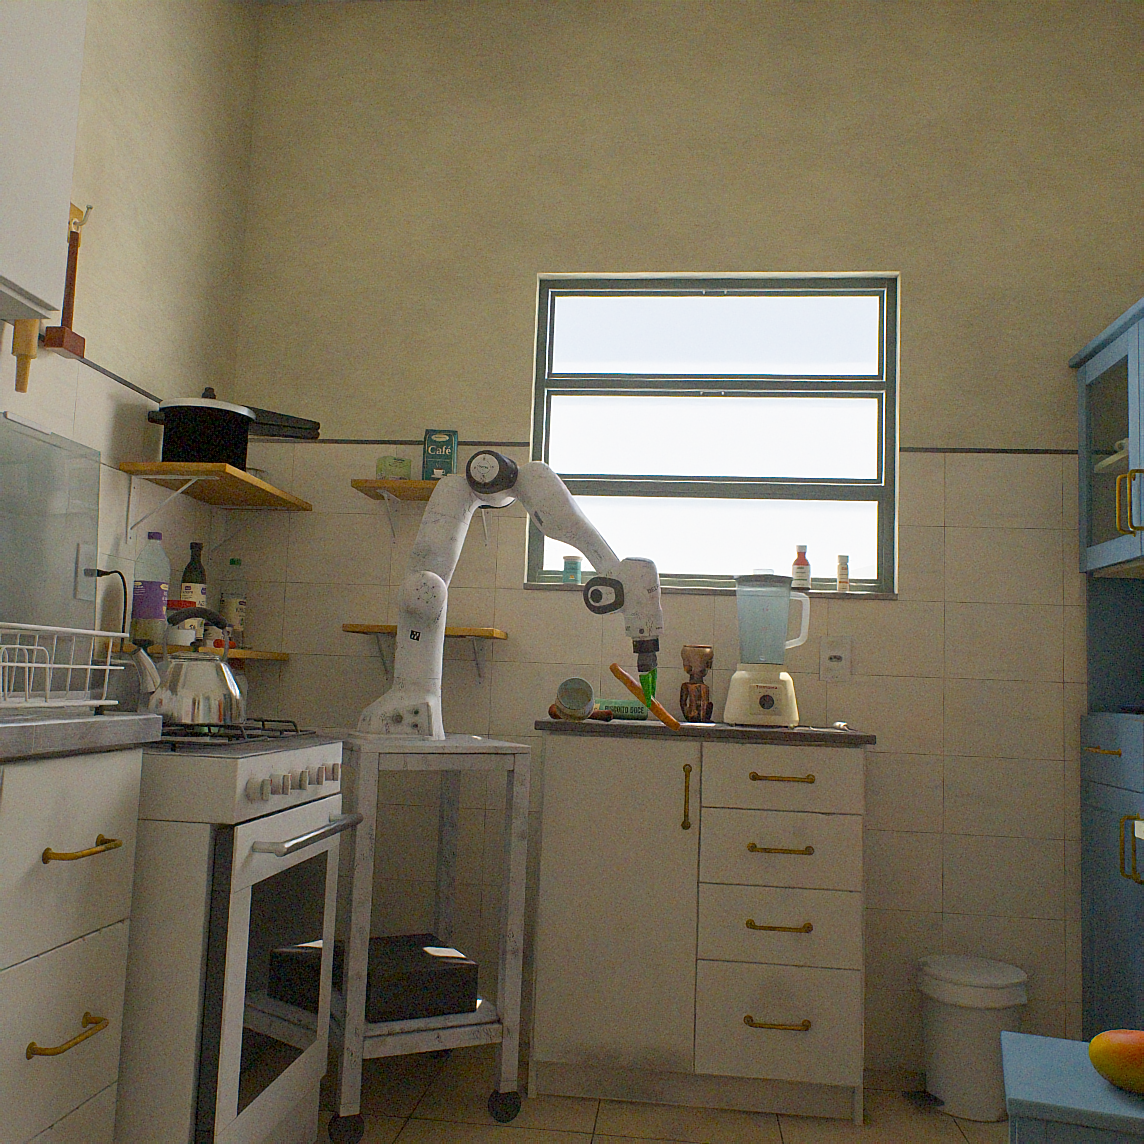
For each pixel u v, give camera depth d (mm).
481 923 2902
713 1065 2425
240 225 3141
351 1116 2190
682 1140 2284
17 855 1340
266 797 1715
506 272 3076
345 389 3094
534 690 2949
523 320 3057
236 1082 1687
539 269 3067
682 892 2469
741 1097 2460
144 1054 1644
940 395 2908
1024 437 2873
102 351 2426
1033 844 2769
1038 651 2815
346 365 3101
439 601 2456
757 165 3027
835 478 2975
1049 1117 1358
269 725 3020
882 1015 2768
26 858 1359
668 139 3063
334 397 3095
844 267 2972
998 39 2988
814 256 2984
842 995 2409
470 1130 2292
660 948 2462
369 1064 2655
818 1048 2404
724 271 3007
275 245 3162
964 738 2814
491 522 3004
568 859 2505
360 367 3096
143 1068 1642
